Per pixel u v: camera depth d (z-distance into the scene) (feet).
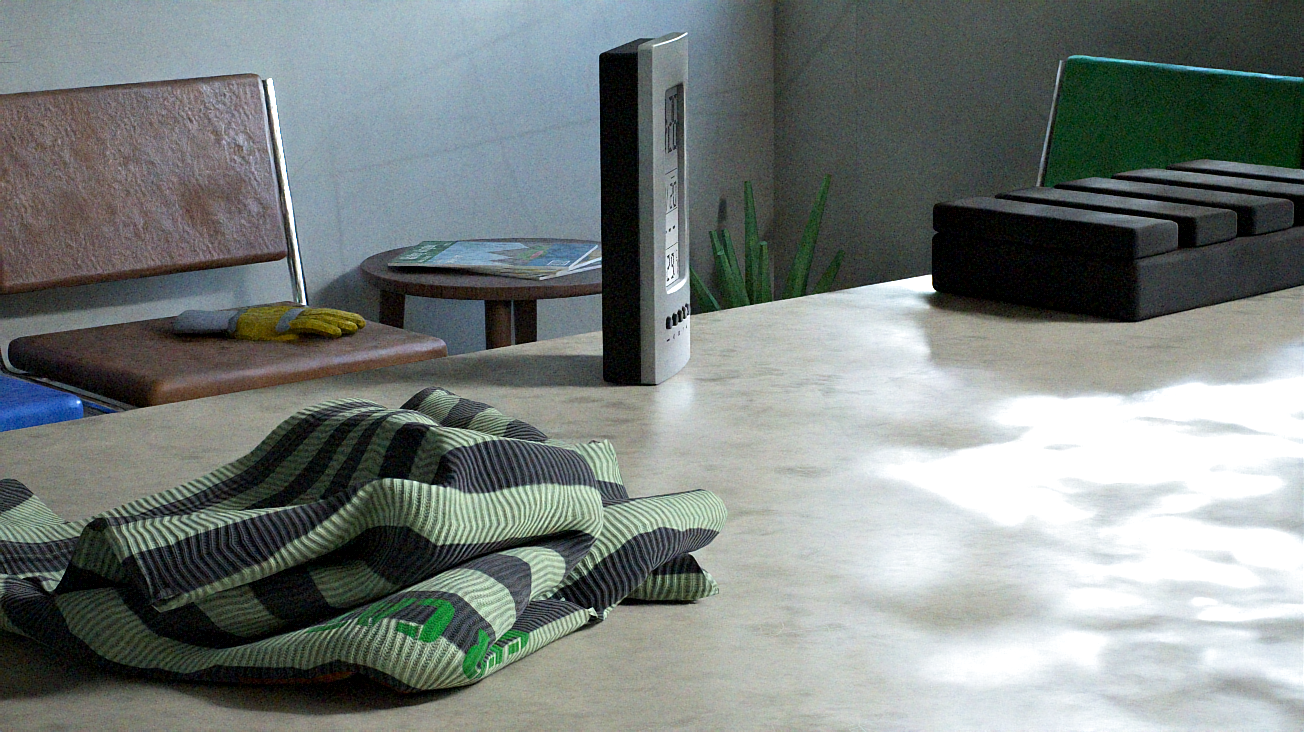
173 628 2.922
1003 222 4.739
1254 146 14.704
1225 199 4.841
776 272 18.046
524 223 16.804
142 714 2.806
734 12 17.581
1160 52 15.730
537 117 16.761
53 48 14.789
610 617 3.099
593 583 3.056
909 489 3.608
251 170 15.109
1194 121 14.998
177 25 15.216
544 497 2.969
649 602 3.151
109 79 15.011
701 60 17.469
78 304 15.073
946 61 16.829
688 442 3.855
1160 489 3.597
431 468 2.950
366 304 16.194
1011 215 4.730
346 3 15.848
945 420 3.964
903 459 3.755
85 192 14.574
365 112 16.020
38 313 14.936
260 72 15.568
